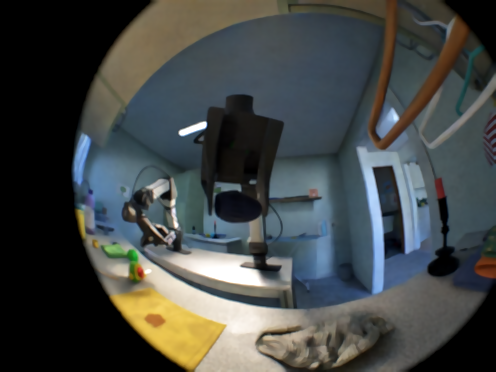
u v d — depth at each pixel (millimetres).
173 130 1337
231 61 761
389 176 3000
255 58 792
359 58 797
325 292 1333
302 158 2622
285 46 722
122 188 771
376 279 1058
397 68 578
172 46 91
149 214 1364
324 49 754
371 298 209
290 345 73
